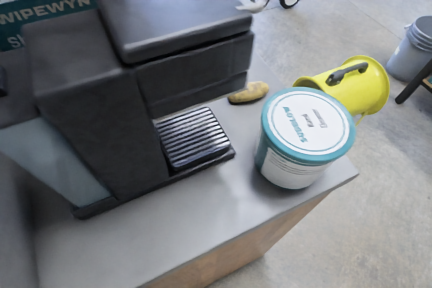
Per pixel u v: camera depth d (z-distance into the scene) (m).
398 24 2.369
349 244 1.320
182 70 0.280
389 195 1.468
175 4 0.275
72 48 0.267
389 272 1.254
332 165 0.522
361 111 1.506
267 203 0.476
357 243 1.324
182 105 0.326
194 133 0.530
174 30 0.250
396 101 1.847
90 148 0.312
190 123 0.520
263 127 0.404
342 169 0.518
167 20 0.259
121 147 0.337
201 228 0.450
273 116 0.416
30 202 0.468
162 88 0.288
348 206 1.429
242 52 0.300
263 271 1.245
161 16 0.263
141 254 0.425
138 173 0.407
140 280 0.405
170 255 0.425
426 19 1.821
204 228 0.450
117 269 0.412
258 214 0.465
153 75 0.268
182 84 0.297
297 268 1.255
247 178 0.503
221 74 0.313
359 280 1.232
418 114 1.795
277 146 0.385
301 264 1.265
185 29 0.252
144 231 0.445
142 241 0.436
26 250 0.401
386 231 1.359
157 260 0.421
